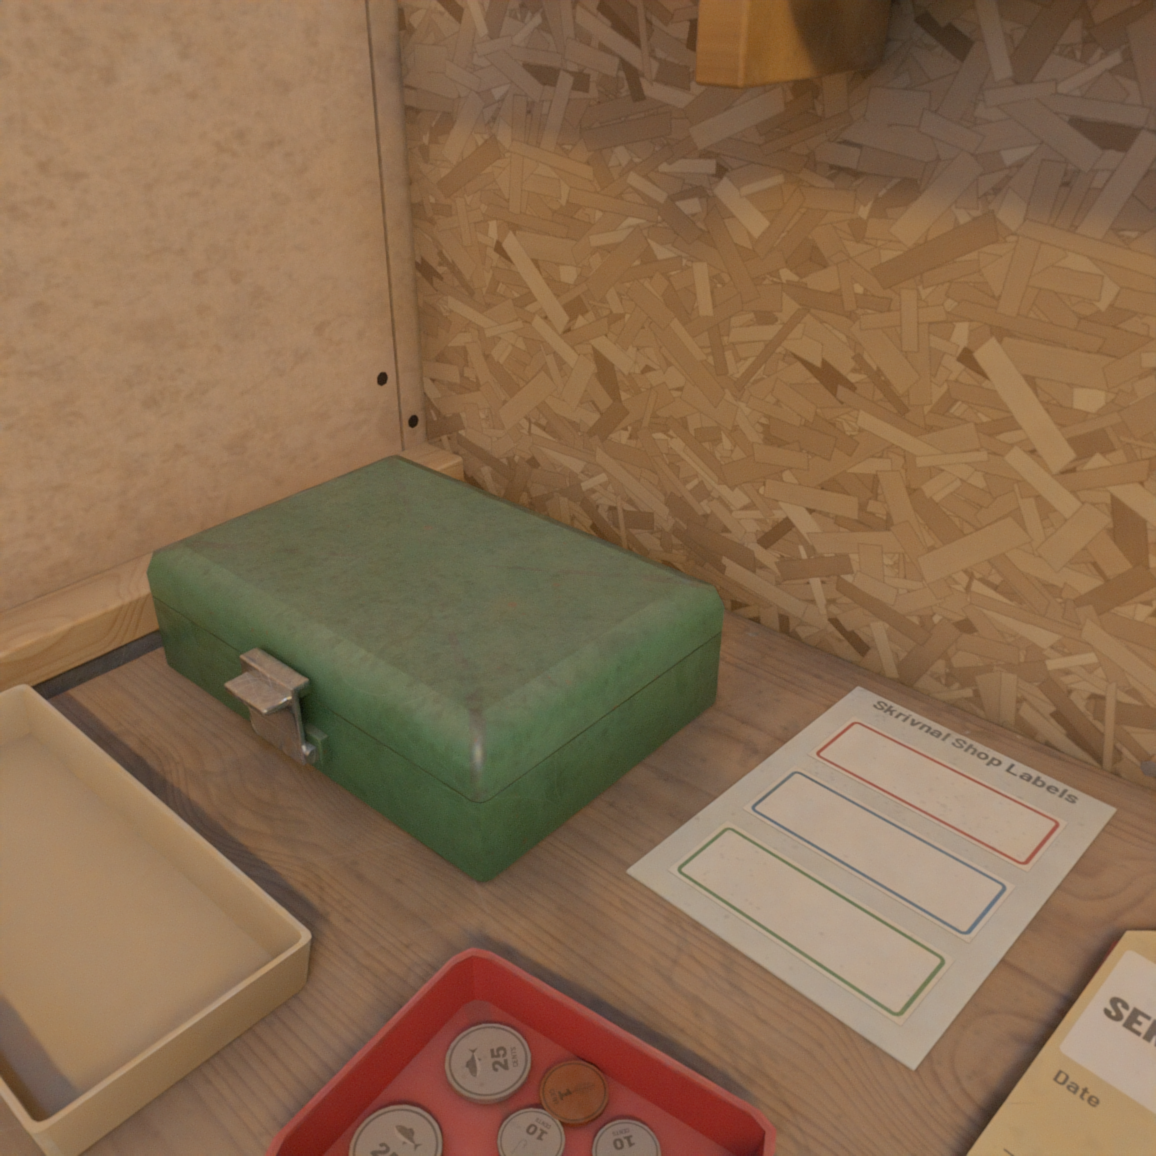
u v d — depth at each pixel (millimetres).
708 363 479
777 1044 320
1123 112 339
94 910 358
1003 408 400
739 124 426
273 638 406
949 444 419
